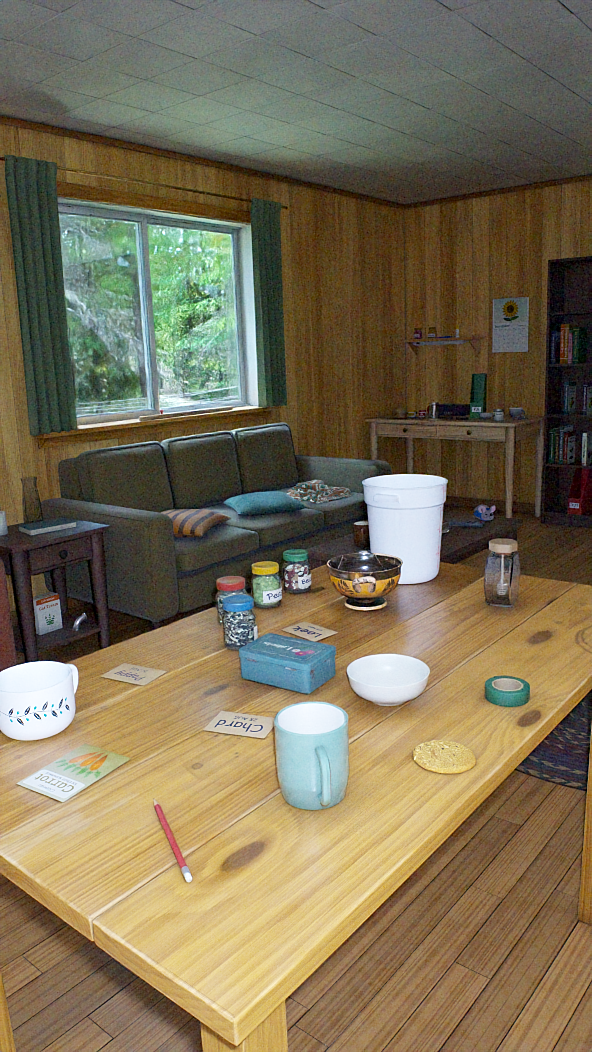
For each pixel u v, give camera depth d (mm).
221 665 1269
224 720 1068
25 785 920
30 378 3554
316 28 2611
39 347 3566
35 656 2984
